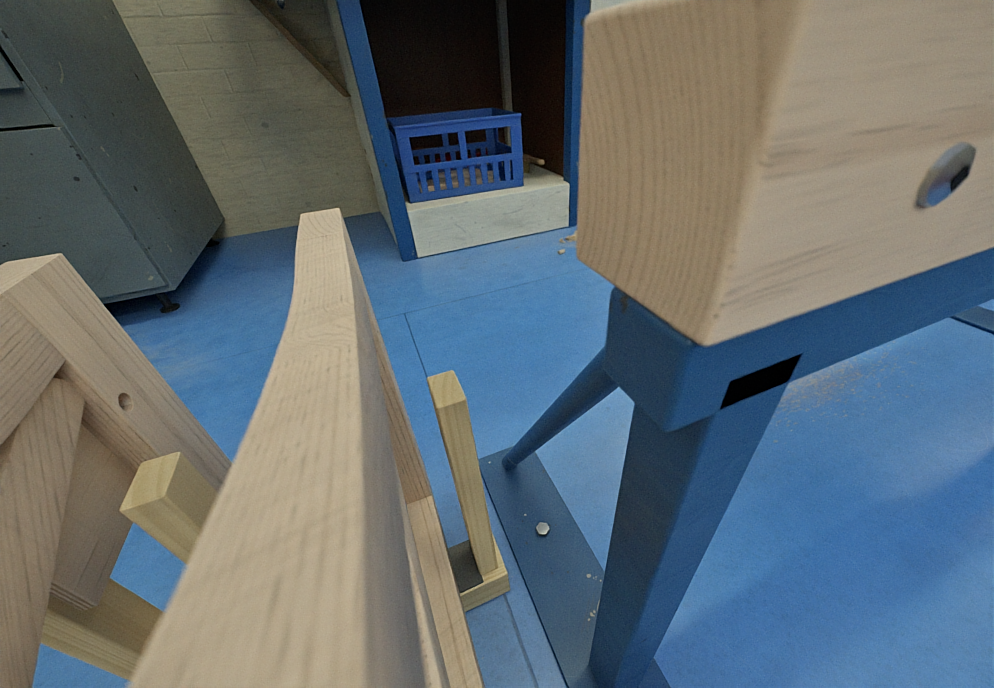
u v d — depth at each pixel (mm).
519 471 628
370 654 54
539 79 1516
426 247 1376
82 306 284
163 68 1370
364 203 1853
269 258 1476
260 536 74
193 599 64
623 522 229
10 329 226
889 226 104
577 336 939
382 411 176
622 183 114
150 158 1186
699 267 95
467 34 1627
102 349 291
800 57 66
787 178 80
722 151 81
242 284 1298
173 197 1259
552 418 327
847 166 85
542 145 1641
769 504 566
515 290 1150
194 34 1355
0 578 194
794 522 543
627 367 139
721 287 92
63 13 968
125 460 310
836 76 71
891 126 83
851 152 83
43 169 866
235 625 58
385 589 76
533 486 604
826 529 532
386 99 1639
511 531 548
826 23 64
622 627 283
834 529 532
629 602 256
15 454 218
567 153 1415
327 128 1643
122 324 1123
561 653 432
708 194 87
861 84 74
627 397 761
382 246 1509
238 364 928
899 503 556
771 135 73
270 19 1355
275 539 73
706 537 210
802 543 519
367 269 1338
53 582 232
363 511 77
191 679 52
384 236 1600
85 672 450
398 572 95
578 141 1381
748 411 144
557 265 1273
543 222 1502
